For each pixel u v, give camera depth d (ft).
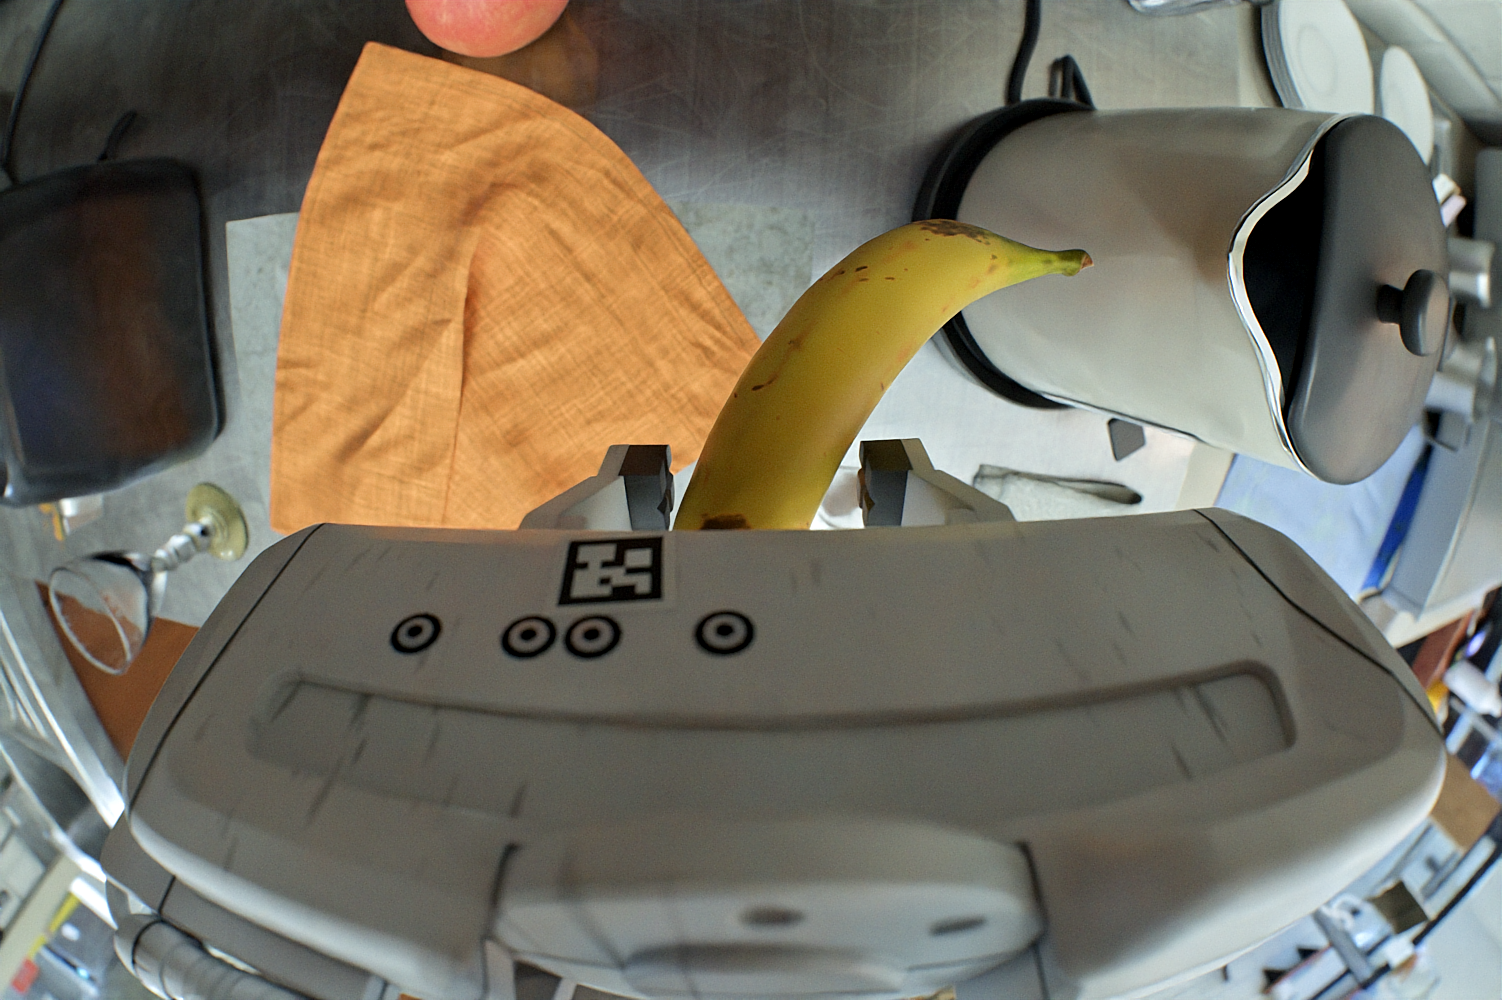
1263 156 0.374
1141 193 0.515
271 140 0.880
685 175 0.965
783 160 0.963
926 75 0.918
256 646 0.242
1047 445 1.158
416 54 0.859
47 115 0.756
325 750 0.203
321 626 0.258
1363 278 0.331
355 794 0.179
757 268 1.013
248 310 0.974
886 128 0.949
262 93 0.846
